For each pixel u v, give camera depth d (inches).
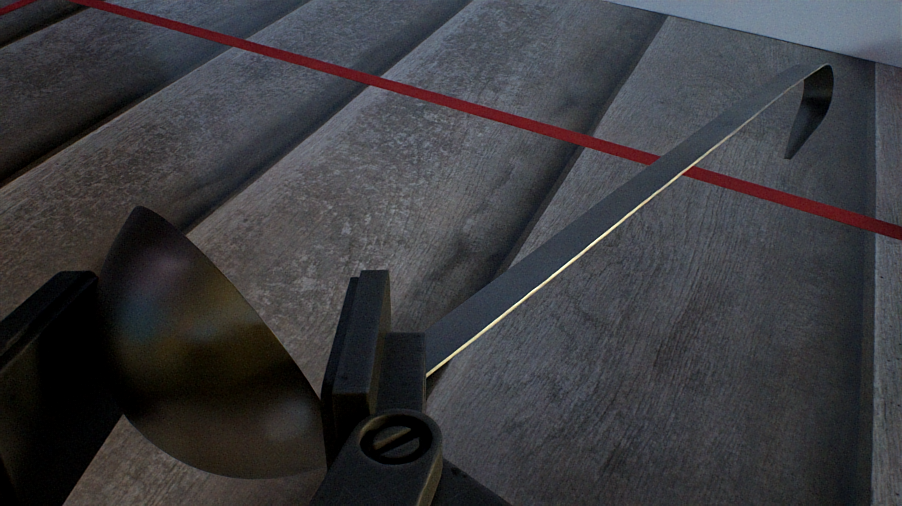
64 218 14.01
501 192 15.03
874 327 12.27
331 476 2.96
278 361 3.76
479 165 15.79
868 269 13.44
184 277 3.74
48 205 14.32
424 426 3.32
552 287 12.85
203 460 4.10
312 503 2.81
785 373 11.43
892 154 16.65
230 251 13.38
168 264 3.79
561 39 21.00
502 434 10.43
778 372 11.45
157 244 3.87
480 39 20.85
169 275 3.77
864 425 10.68
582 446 10.30
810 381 11.31
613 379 11.26
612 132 17.02
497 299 6.76
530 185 15.25
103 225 13.87
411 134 16.71
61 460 4.16
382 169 15.57
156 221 3.97
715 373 11.40
